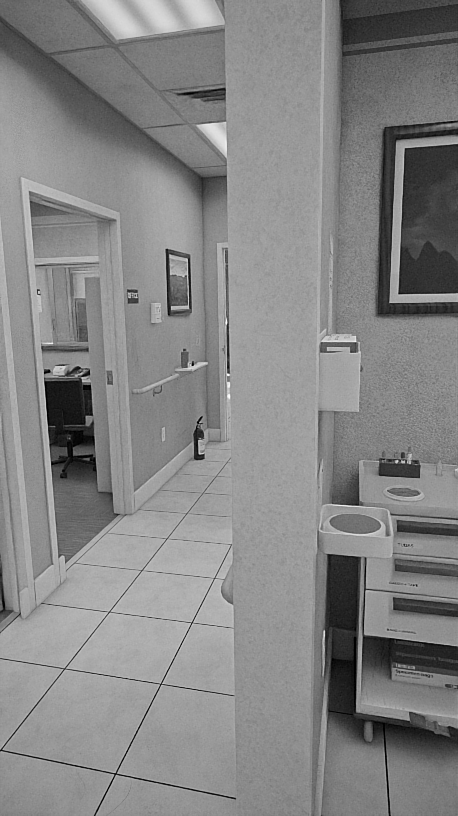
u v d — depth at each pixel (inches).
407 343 78.75
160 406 174.57
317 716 59.09
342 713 78.50
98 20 92.93
